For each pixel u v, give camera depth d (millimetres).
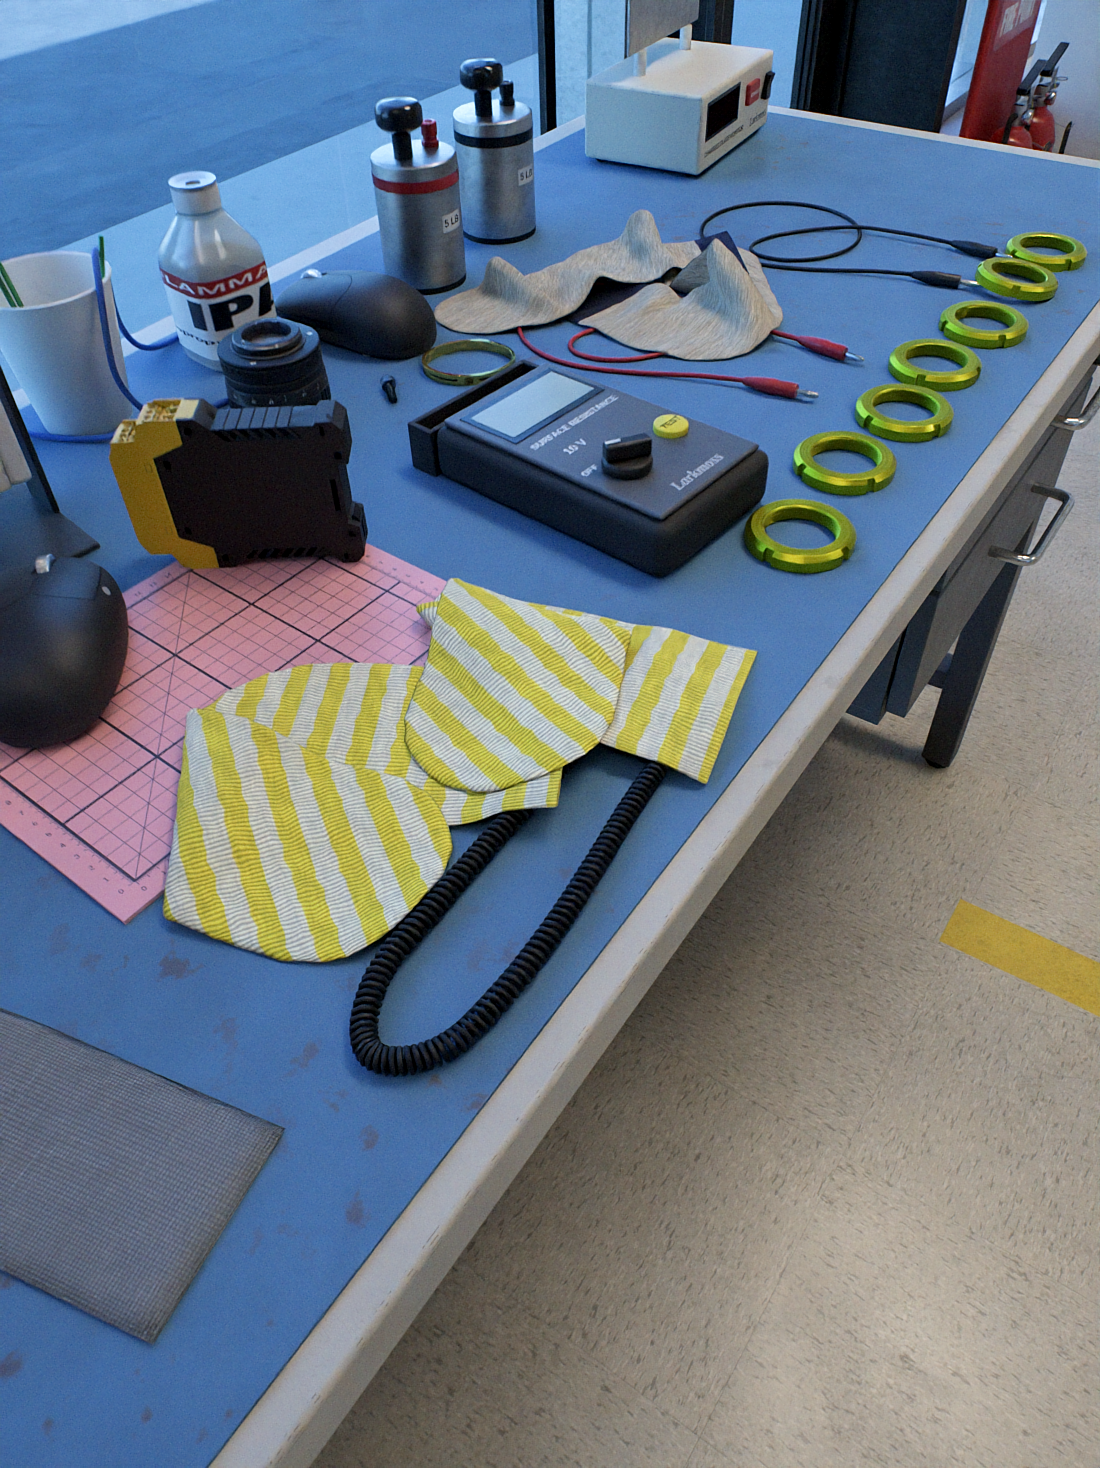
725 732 489
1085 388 1055
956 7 2034
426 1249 343
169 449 539
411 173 775
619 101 990
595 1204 1099
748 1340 1009
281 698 513
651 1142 1143
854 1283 1041
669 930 431
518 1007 400
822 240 897
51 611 499
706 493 577
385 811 461
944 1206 1090
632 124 997
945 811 1454
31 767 488
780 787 495
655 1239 1074
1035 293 797
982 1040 1218
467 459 624
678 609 562
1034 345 759
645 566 575
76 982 412
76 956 420
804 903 1354
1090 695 1605
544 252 892
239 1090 379
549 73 1543
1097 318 791
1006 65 2322
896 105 2193
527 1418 968
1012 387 718
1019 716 1578
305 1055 388
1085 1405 966
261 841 448
